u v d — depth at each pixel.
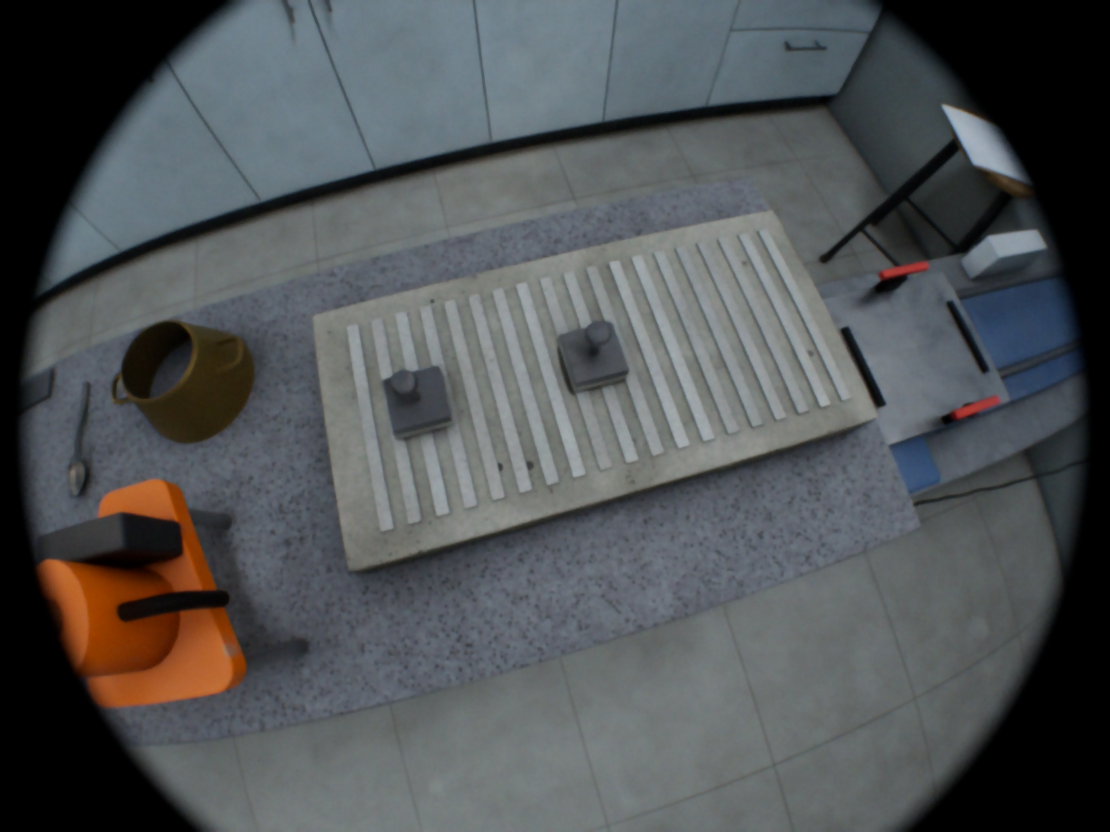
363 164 1.449
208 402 0.425
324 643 0.394
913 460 0.686
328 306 0.492
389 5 1.018
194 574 0.298
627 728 1.117
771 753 1.096
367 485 0.396
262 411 0.457
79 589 0.215
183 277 1.490
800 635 1.182
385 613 0.403
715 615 1.198
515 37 1.195
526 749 1.100
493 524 0.388
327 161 1.394
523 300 0.447
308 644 0.394
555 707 1.131
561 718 1.123
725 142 1.681
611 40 1.271
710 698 1.138
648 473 0.402
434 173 1.616
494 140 1.513
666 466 0.404
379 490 0.393
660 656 1.168
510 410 0.415
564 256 0.465
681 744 1.105
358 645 0.395
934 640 1.172
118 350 0.477
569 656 1.167
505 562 0.417
